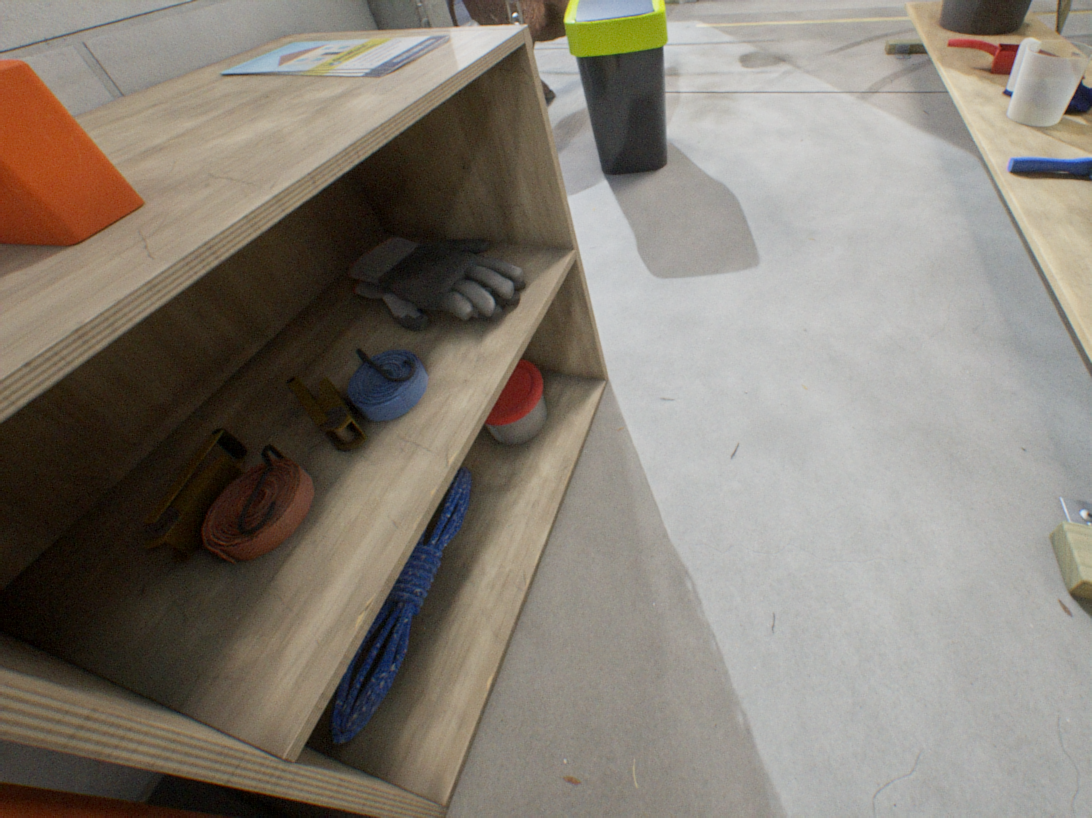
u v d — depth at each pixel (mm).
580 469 791
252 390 572
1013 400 807
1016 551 643
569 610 643
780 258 1139
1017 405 800
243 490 446
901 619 600
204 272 256
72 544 450
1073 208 859
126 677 367
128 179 326
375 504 450
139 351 505
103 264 247
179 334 538
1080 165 920
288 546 429
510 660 608
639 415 856
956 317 953
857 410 822
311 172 310
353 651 374
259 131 371
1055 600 600
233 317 590
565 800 512
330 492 464
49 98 252
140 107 450
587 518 731
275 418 537
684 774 518
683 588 649
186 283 249
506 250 734
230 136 369
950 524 676
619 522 722
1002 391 822
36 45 426
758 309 1022
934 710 536
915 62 1978
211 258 259
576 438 818
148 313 235
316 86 445
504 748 548
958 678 554
